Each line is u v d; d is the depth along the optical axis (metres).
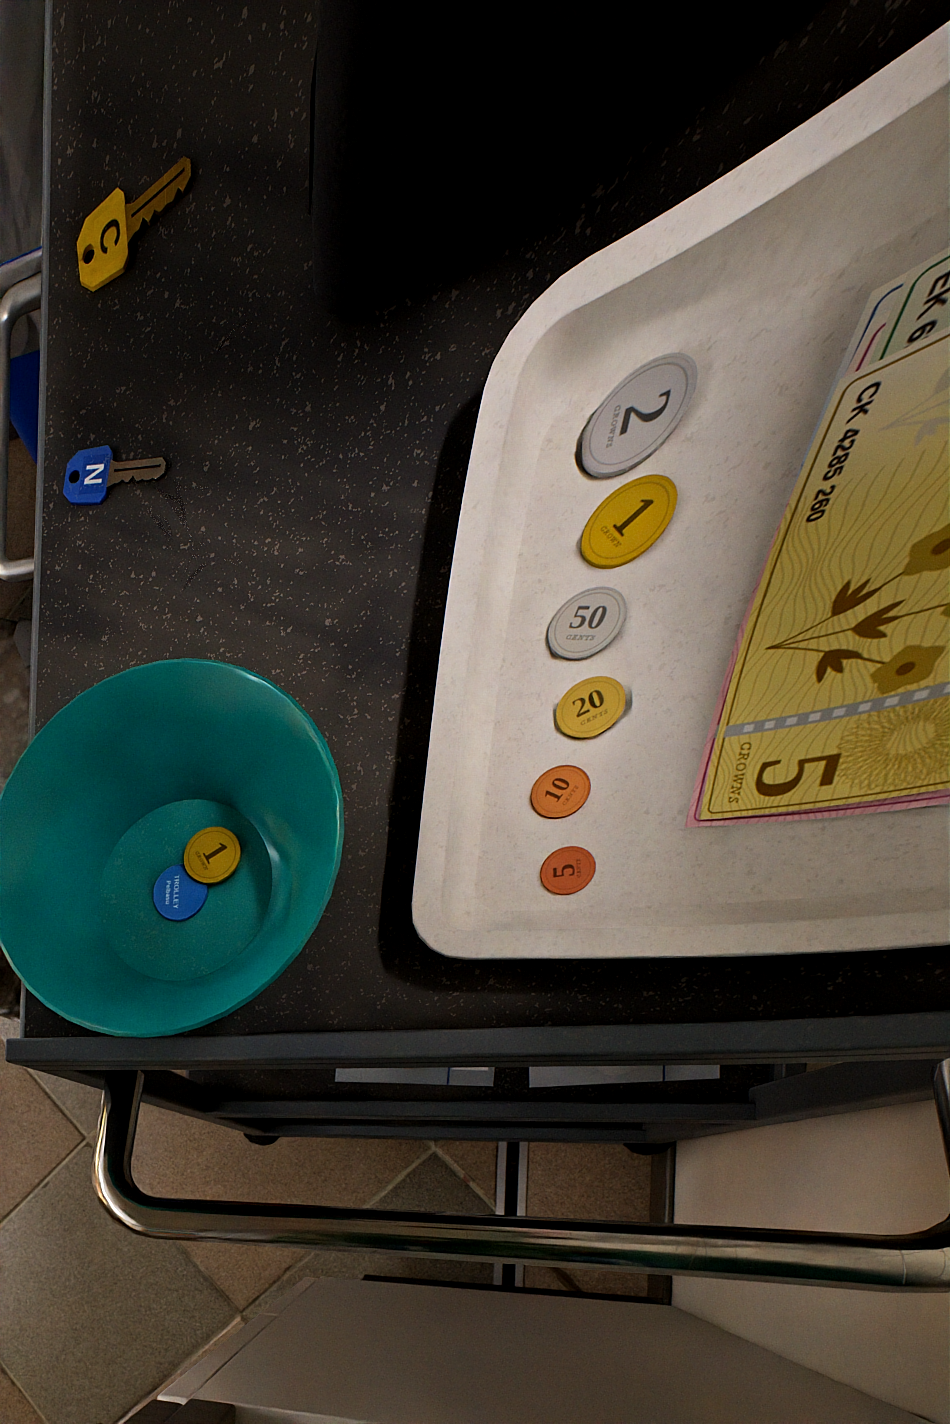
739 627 0.368
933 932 0.333
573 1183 1.148
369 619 0.417
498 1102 0.709
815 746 0.356
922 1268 0.365
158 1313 1.328
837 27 0.381
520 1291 1.111
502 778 0.393
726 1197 0.875
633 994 0.378
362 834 0.415
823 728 0.356
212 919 0.432
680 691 0.373
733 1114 0.658
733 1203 0.856
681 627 0.374
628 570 0.381
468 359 0.408
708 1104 0.663
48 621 0.471
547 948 0.369
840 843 0.355
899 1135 0.596
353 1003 0.415
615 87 0.378
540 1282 1.159
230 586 0.439
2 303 0.544
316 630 0.424
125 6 0.462
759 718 0.361
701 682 0.371
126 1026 0.391
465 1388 0.554
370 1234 0.429
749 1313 0.811
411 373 0.415
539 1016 0.389
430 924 0.384
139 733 0.412
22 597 1.427
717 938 0.350
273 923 0.407
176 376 0.450
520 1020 0.392
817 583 0.359
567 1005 0.386
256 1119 1.028
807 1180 0.708
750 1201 0.815
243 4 0.445
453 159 0.382
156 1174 1.333
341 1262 1.241
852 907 0.351
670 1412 0.523
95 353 0.464
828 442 0.362
